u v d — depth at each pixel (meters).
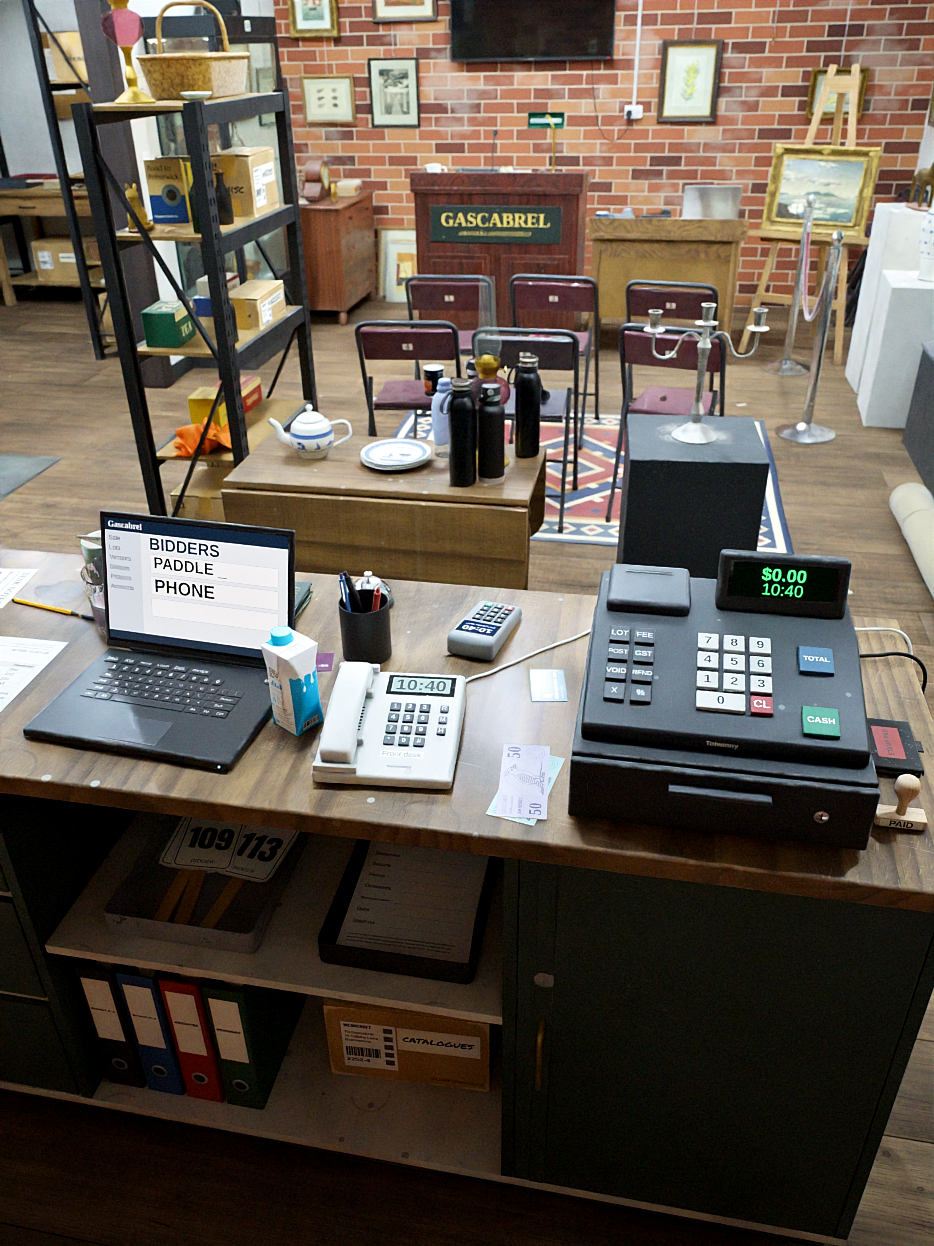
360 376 6.037
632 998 1.386
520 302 4.737
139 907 1.677
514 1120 1.608
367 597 1.598
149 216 5.570
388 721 1.383
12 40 7.451
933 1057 1.986
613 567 1.435
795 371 5.893
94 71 5.060
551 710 1.467
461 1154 1.709
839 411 5.326
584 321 7.081
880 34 6.381
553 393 4.195
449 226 6.012
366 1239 1.706
